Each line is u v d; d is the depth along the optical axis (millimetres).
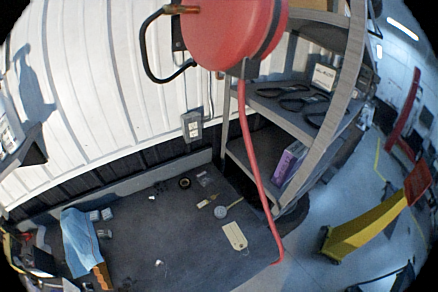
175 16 314
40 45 106
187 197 640
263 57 247
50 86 212
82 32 199
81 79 288
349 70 185
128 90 410
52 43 144
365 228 590
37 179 292
